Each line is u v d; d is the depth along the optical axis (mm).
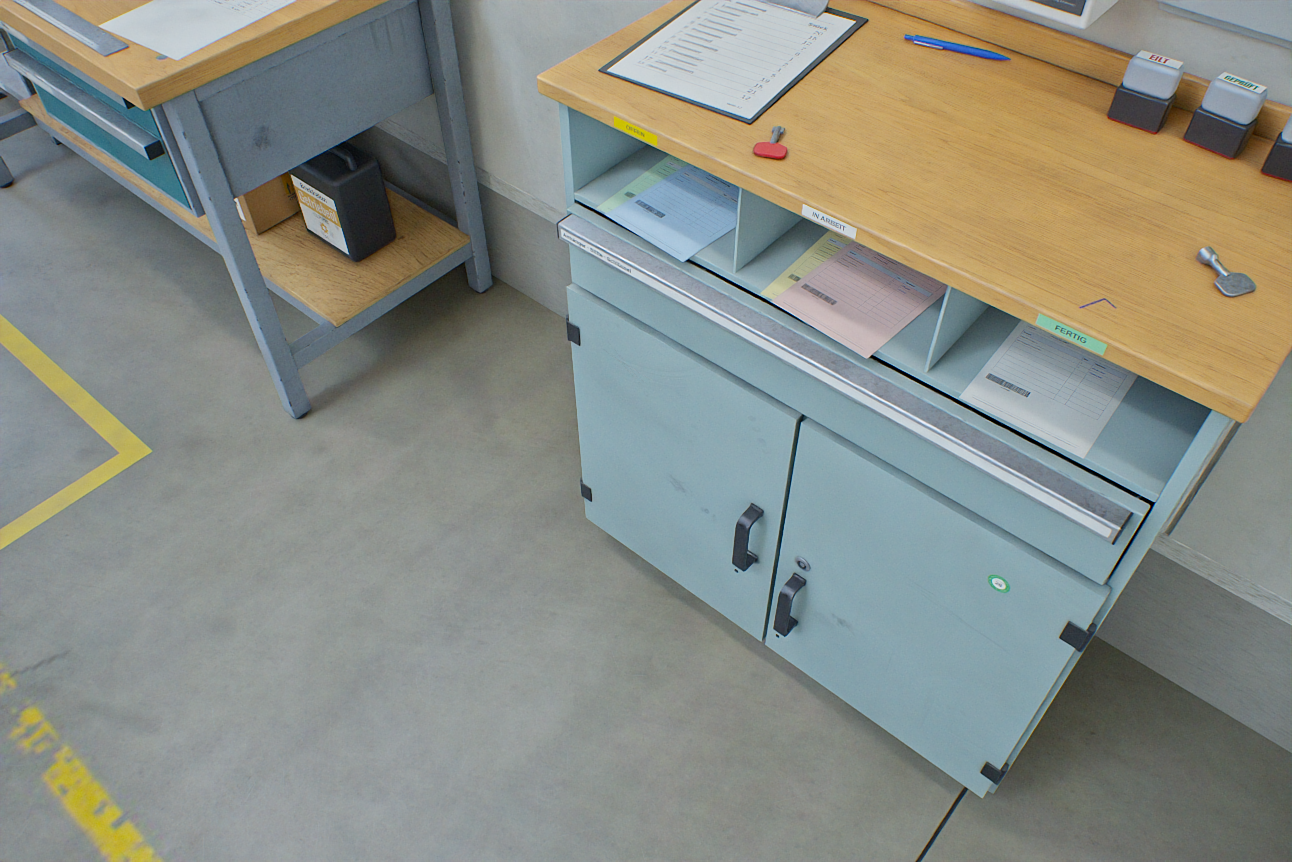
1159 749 1748
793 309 1254
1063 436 1113
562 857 1631
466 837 1653
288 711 1803
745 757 1742
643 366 1525
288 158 1965
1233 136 1141
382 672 1853
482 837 1653
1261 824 1661
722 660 1867
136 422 2272
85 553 2033
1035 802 1687
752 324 1266
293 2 1779
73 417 2283
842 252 1329
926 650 1465
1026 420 1129
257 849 1641
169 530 2071
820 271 1303
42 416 2286
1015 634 1310
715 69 1292
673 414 1548
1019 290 1007
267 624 1922
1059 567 1193
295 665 1864
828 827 1661
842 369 1212
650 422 1607
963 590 1328
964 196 1113
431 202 2604
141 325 2489
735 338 1342
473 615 1933
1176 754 1742
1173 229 1072
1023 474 1102
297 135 1955
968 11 1336
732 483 1551
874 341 1215
